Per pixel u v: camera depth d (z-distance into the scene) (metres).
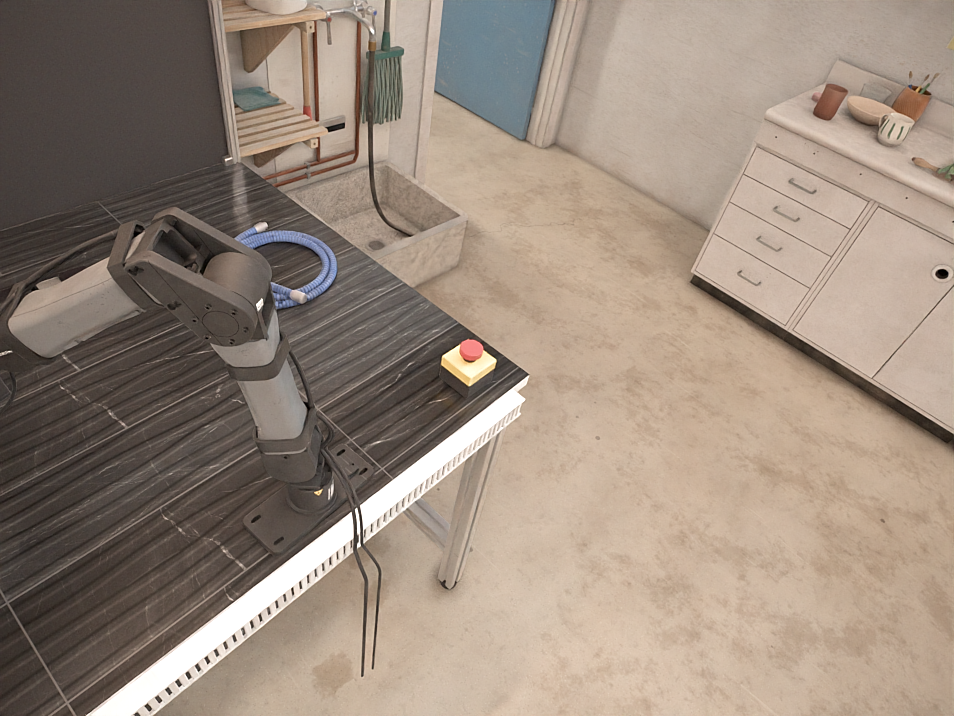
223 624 0.743
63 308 0.577
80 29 1.085
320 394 1.013
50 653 0.687
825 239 2.355
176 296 0.550
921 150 2.236
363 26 2.326
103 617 0.723
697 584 1.834
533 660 1.608
